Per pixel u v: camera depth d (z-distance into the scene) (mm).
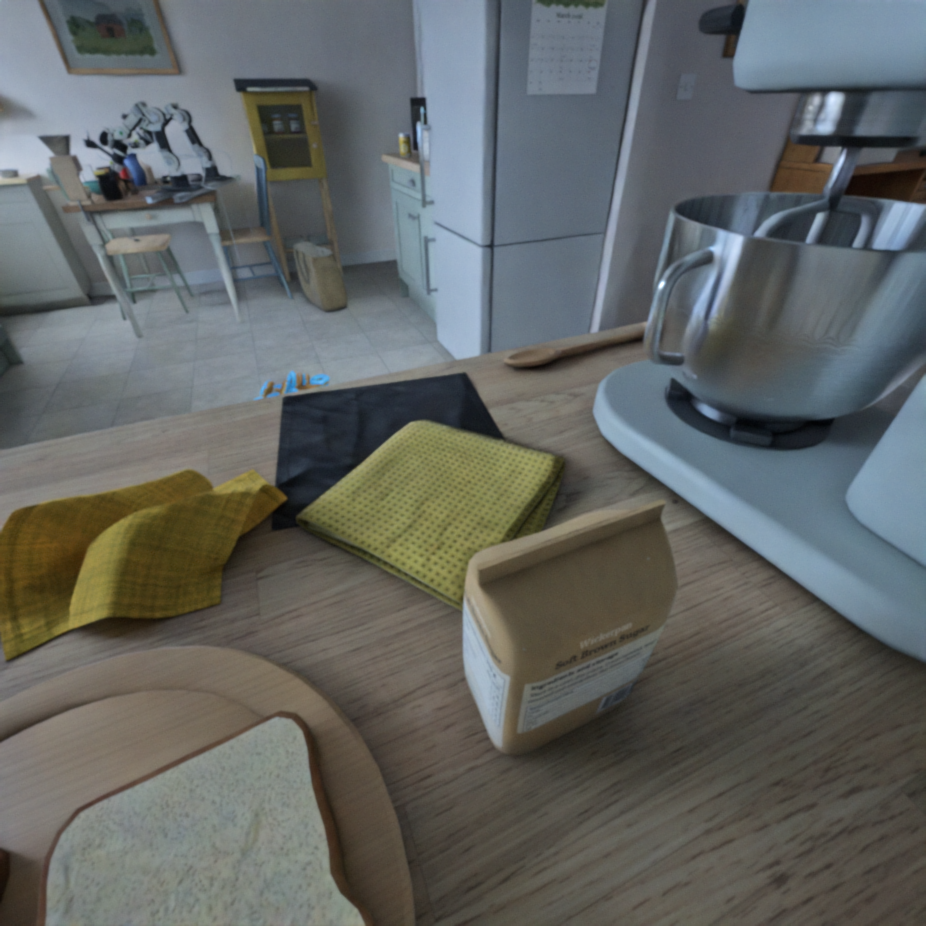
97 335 2994
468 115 1749
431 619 286
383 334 2937
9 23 2730
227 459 419
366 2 3277
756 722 236
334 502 349
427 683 255
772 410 325
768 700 245
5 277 3134
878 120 257
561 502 368
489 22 1513
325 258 3057
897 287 251
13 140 2996
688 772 219
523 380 529
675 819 205
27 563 308
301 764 197
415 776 220
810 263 258
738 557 321
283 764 197
